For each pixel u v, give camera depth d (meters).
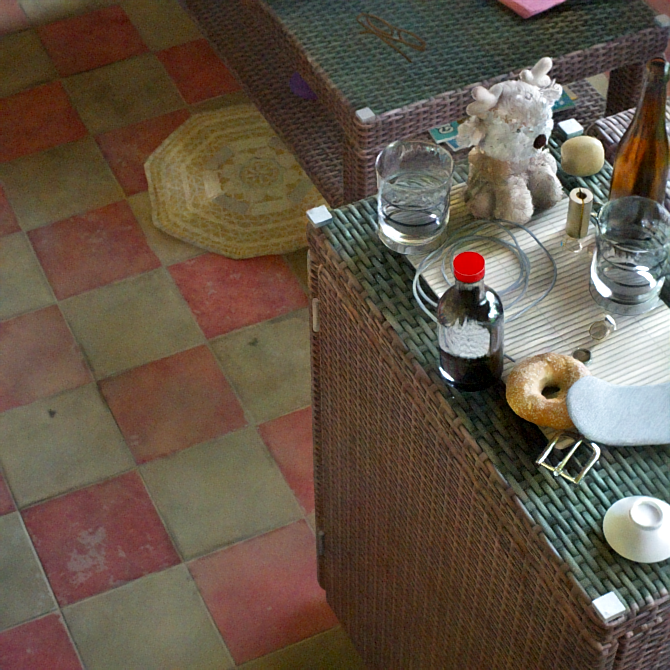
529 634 1.517
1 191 2.868
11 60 3.142
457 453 1.538
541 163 1.666
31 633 2.220
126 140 2.961
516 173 1.658
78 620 2.236
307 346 2.597
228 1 3.039
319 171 2.691
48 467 2.428
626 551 1.387
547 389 1.520
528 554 1.456
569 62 2.498
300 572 2.292
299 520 2.356
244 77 2.874
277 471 2.421
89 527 2.349
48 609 2.248
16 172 2.904
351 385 1.756
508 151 1.611
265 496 2.387
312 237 1.700
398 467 1.707
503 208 1.651
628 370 1.536
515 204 1.645
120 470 2.423
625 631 1.374
